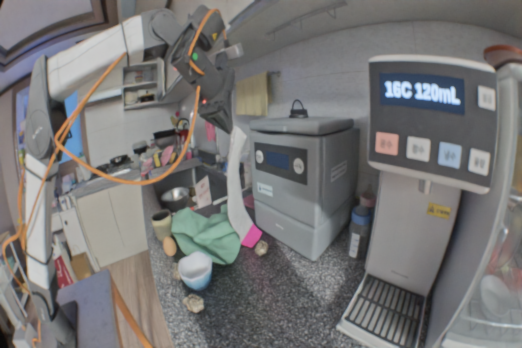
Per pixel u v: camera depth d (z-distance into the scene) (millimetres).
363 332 220
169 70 1305
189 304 307
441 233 212
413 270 259
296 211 448
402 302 244
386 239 305
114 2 756
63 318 94
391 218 293
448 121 111
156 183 1288
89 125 1351
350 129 509
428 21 300
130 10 945
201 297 350
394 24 389
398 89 146
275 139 459
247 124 1059
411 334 189
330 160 412
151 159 1538
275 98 848
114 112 1601
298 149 407
